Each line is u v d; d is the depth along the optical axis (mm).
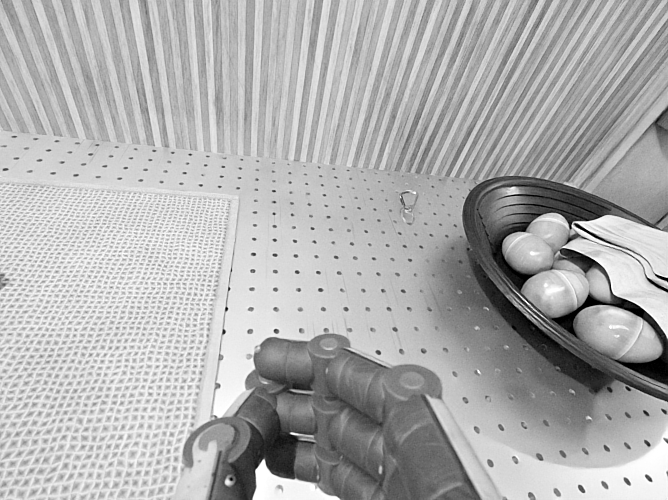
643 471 305
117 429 246
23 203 380
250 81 468
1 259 325
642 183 1638
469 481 69
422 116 540
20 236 348
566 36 483
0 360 263
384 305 383
